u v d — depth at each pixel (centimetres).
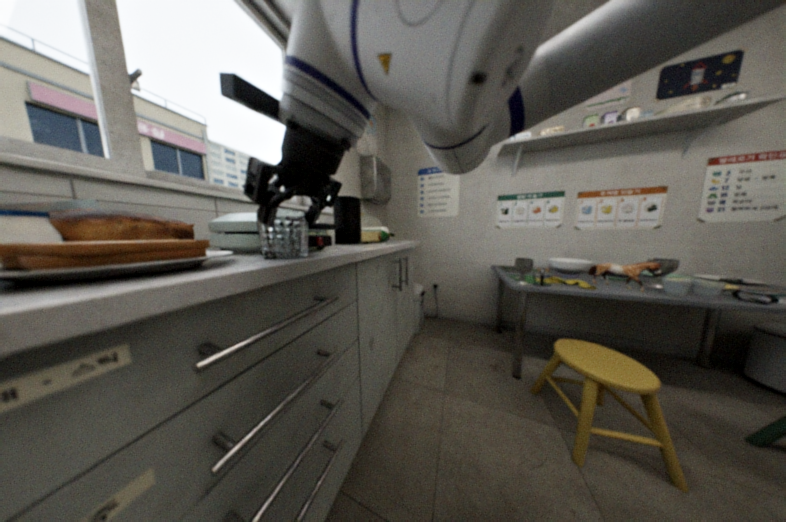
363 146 123.9
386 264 67.9
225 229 33.7
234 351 18.6
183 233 35.0
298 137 20.1
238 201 56.0
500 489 52.5
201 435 19.5
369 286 55.4
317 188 26.5
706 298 66.3
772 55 85.9
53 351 12.2
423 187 153.1
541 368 99.6
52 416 12.2
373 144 137.7
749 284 84.0
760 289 75.9
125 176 36.0
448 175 144.8
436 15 10.5
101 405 13.9
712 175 96.4
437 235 153.6
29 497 11.6
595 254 117.6
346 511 48.5
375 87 16.4
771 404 78.0
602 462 58.6
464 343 122.8
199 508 19.5
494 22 9.4
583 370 60.2
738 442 63.9
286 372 29.1
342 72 16.6
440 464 58.3
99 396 13.8
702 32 15.6
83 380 12.2
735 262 97.0
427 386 88.2
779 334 82.2
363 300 52.2
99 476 13.9
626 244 111.7
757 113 89.2
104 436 14.1
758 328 88.0
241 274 19.3
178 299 15.0
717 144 94.7
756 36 86.9
